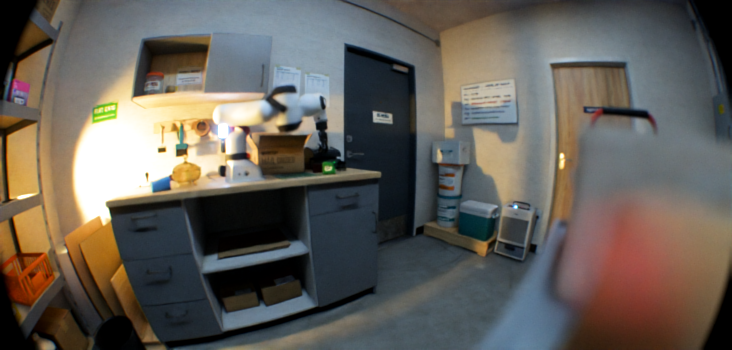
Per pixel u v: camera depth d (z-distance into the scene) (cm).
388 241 241.2
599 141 16.4
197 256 78.7
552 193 163.6
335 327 111.8
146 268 59.1
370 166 212.4
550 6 118.2
